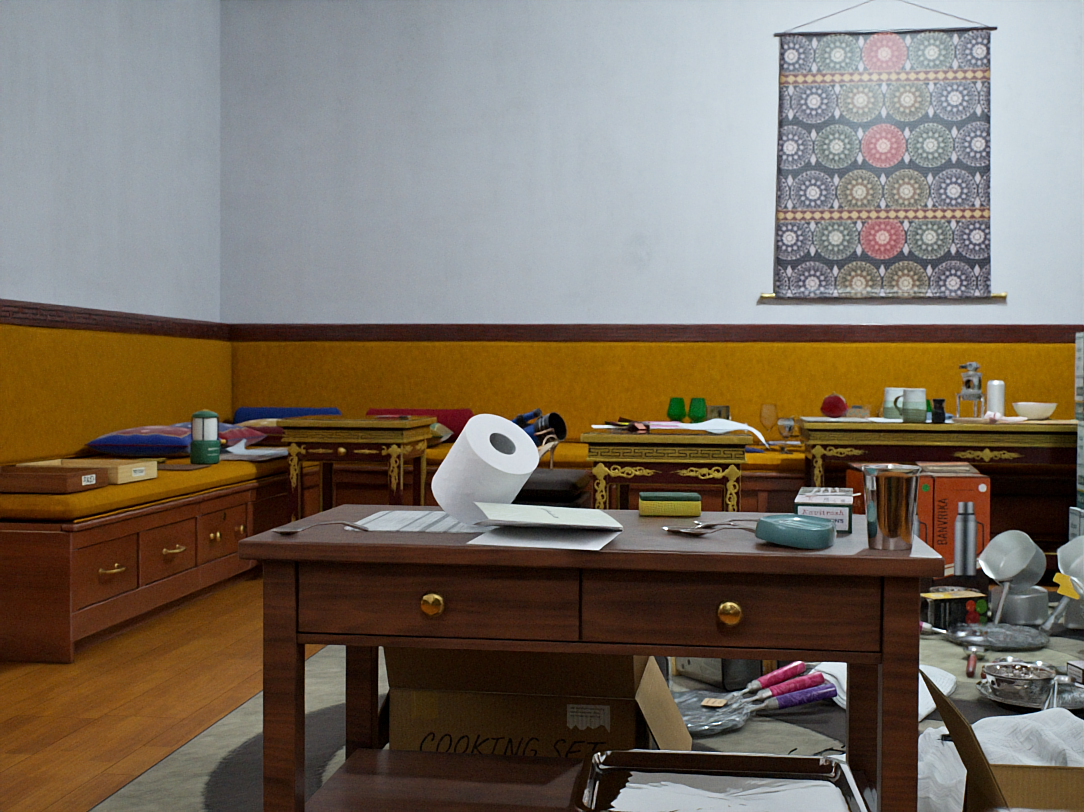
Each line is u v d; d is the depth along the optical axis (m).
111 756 2.582
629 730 2.198
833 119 6.088
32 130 4.727
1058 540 5.120
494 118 6.322
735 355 6.079
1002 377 5.918
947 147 6.026
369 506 2.112
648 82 6.218
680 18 6.191
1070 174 5.968
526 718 2.226
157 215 5.792
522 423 5.209
